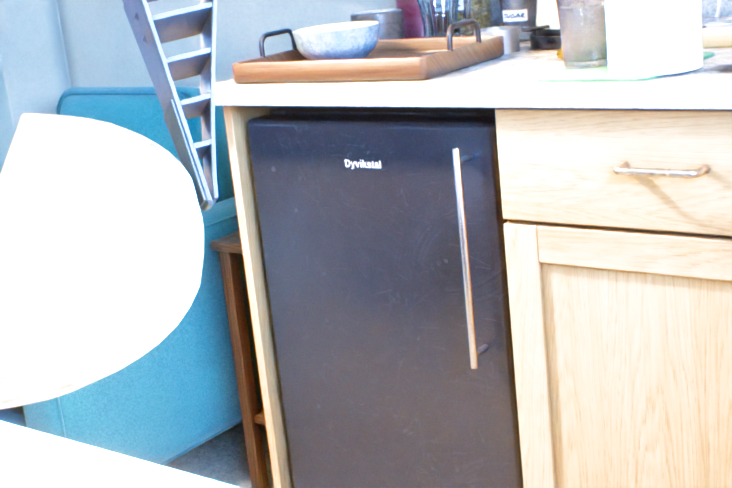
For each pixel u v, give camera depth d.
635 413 1.676
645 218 1.579
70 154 0.421
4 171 0.411
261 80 1.939
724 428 1.597
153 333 0.369
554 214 1.662
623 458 1.708
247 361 2.466
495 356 1.830
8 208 0.391
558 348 1.726
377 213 1.898
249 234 2.082
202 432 2.446
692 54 1.552
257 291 2.110
